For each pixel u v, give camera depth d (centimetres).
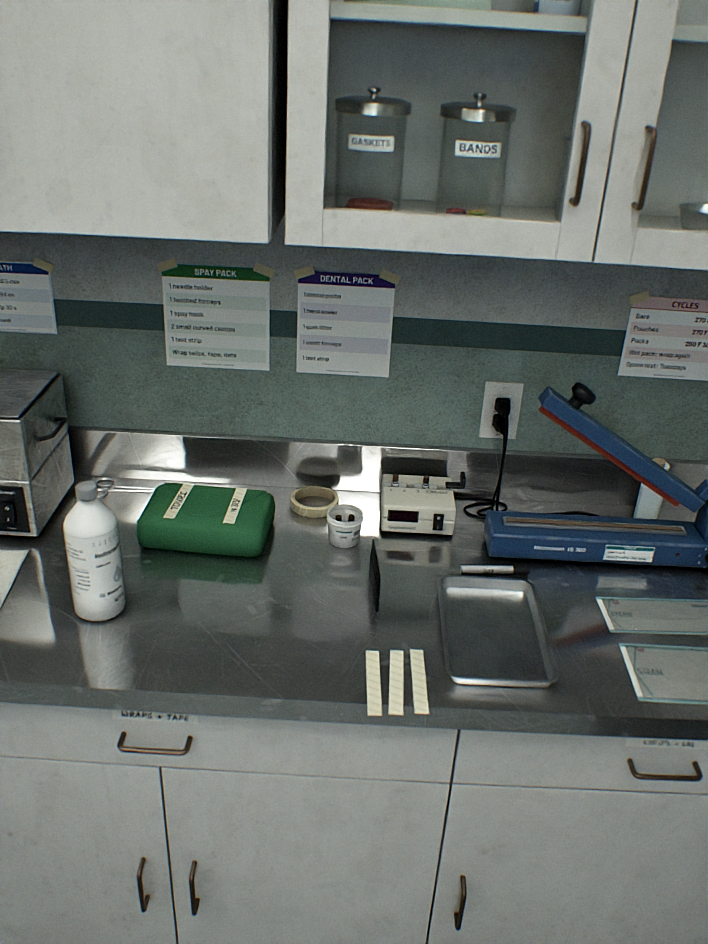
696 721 114.0
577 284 146.9
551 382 155.6
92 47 102.9
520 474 162.5
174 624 126.5
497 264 145.7
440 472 162.8
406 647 124.5
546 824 127.1
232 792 125.4
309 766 122.4
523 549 144.2
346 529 144.7
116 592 125.3
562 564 145.9
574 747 119.4
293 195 110.9
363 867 132.8
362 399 158.2
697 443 160.7
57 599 130.3
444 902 136.5
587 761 120.7
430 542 150.1
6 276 148.3
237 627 126.6
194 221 112.8
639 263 113.9
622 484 163.0
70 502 156.0
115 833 130.6
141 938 143.4
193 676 116.7
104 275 148.2
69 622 125.5
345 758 121.4
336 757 121.4
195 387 157.9
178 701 114.4
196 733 119.9
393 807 126.1
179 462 163.2
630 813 125.6
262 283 147.9
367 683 117.1
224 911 139.1
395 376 155.9
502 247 113.4
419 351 153.5
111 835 130.8
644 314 148.8
